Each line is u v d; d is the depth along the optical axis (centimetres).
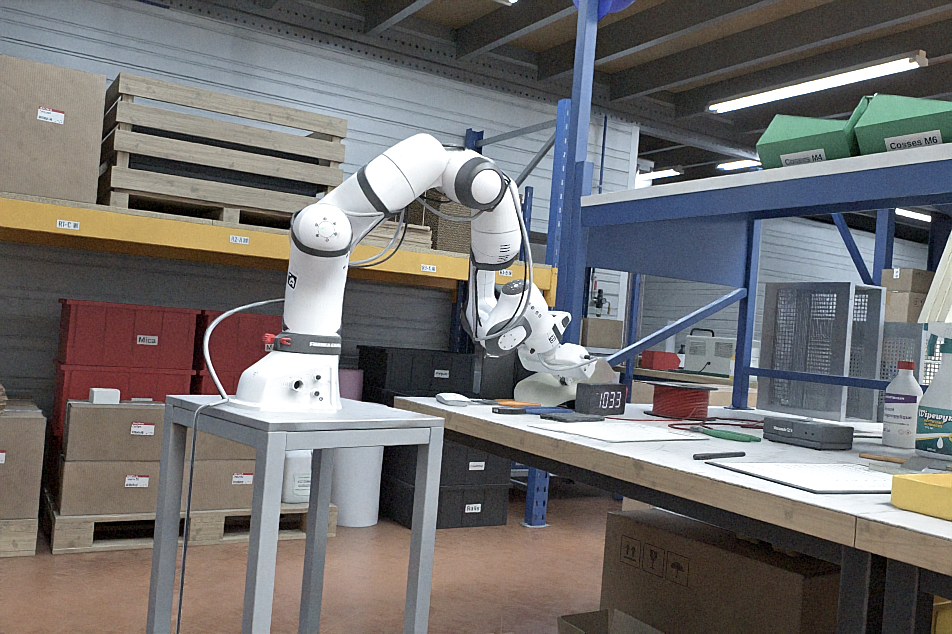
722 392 417.1
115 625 268.4
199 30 460.5
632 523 219.6
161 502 162.7
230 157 369.9
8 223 320.3
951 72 534.5
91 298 436.9
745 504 113.6
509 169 567.2
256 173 376.4
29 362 423.2
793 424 168.1
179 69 455.8
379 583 333.2
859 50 518.1
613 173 613.8
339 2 508.3
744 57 511.2
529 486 455.1
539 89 588.0
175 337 397.6
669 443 155.3
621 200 208.6
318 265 155.7
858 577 104.2
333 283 159.3
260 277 482.2
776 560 189.1
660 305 1065.2
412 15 532.8
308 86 493.3
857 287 256.0
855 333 257.6
